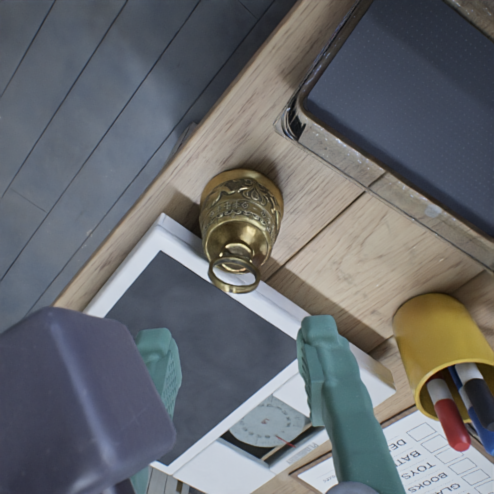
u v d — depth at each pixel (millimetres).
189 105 1209
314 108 365
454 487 610
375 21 332
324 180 401
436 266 442
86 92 1203
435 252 434
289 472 615
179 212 423
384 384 458
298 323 426
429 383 406
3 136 1272
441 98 358
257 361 447
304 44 347
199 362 450
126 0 1090
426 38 336
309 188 406
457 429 359
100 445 53
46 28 1128
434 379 405
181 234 397
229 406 481
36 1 1098
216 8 1092
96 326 67
